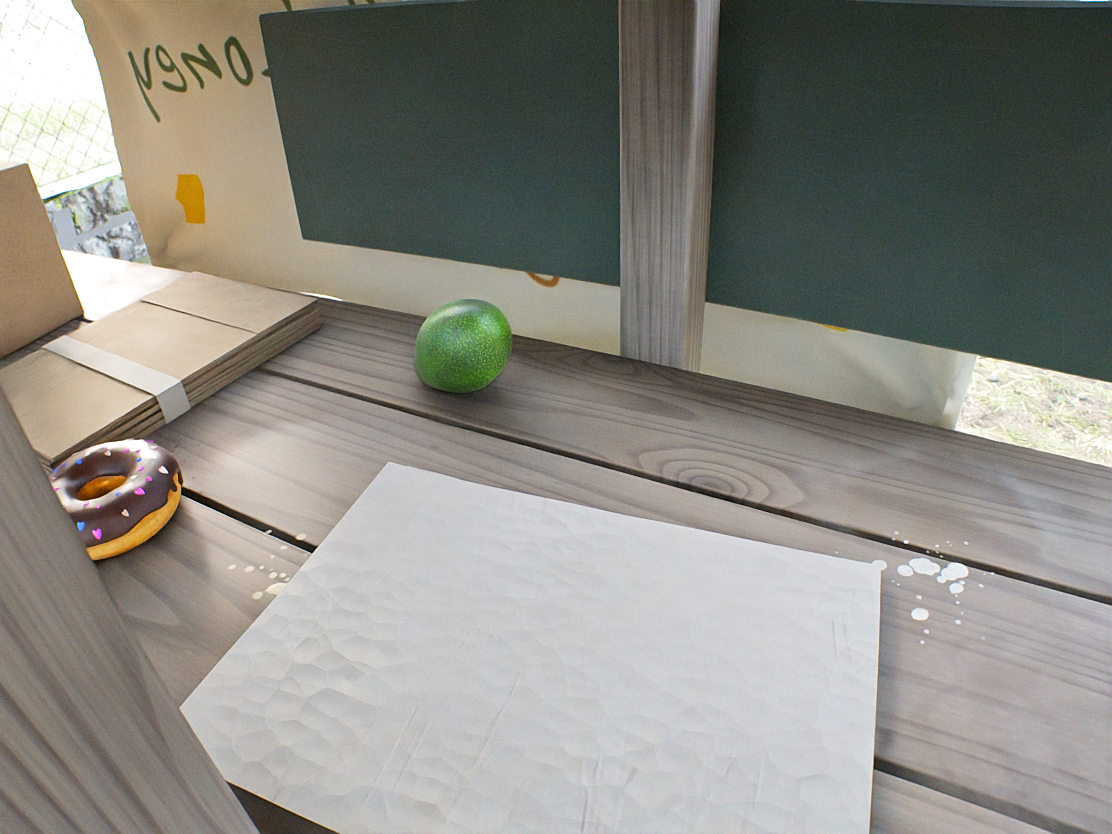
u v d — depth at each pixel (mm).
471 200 654
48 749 156
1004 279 471
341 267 874
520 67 562
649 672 329
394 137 657
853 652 329
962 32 407
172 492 440
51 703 155
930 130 446
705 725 304
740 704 311
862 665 322
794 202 518
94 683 164
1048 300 463
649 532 407
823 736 294
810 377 660
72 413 517
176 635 371
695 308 572
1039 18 385
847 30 439
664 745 297
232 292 685
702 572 379
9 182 636
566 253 637
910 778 291
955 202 462
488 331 496
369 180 698
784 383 670
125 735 176
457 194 658
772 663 328
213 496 469
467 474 475
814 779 278
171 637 370
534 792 283
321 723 314
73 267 878
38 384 560
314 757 299
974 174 447
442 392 561
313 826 283
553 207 618
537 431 511
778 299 564
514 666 336
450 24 569
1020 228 449
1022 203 441
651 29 448
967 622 349
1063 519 404
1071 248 439
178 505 463
